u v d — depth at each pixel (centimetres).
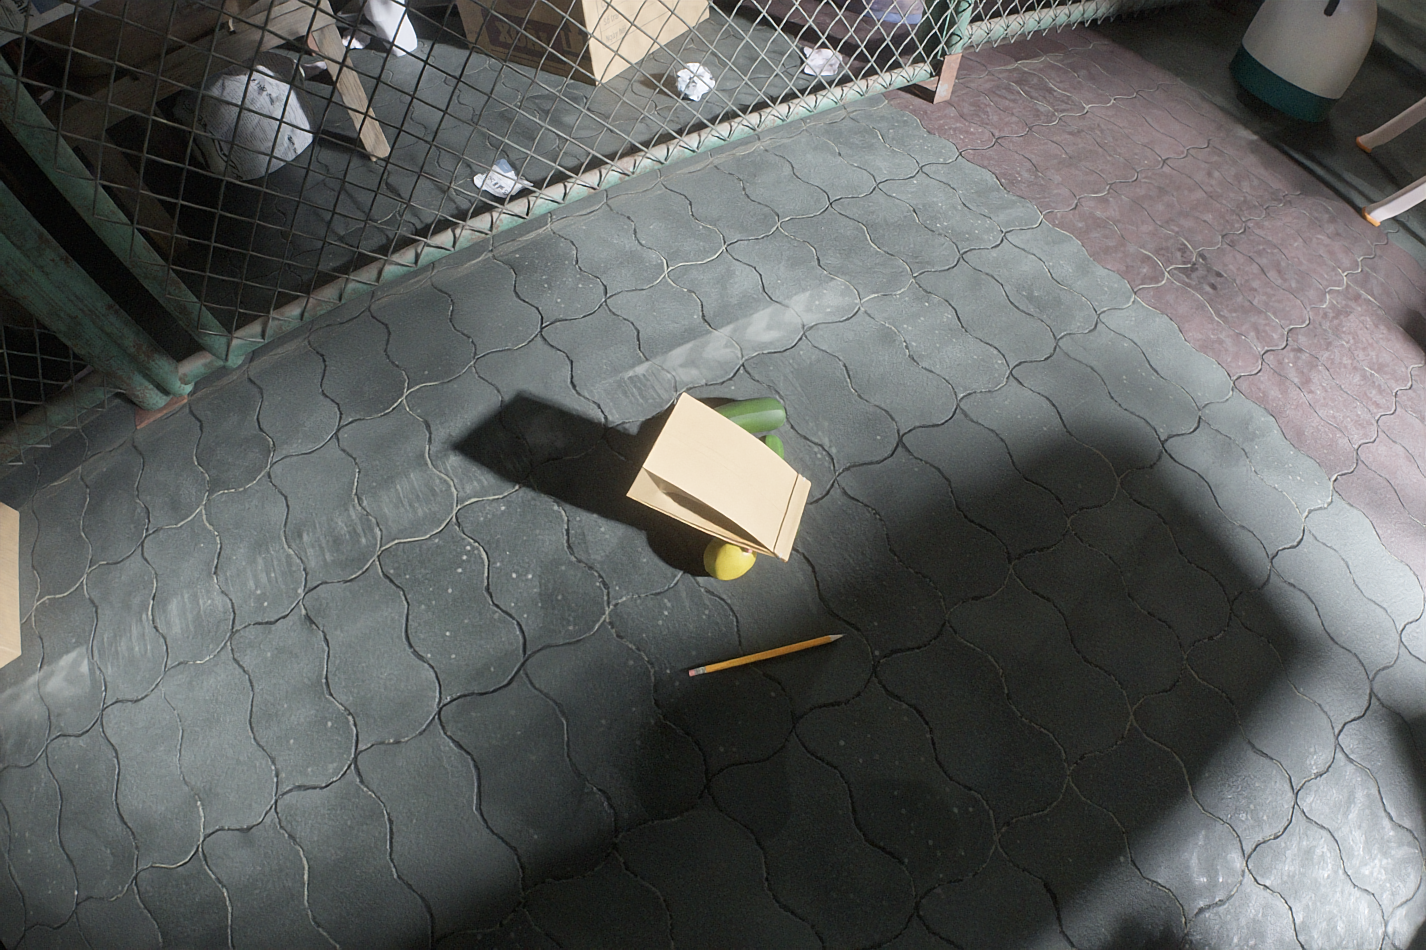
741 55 134.1
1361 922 51.3
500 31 128.4
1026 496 79.2
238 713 64.8
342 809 60.4
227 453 82.2
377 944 53.9
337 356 90.7
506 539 76.2
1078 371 89.4
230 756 62.3
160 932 51.9
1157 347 92.1
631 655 69.4
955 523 77.3
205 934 52.5
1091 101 129.1
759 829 60.7
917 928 55.7
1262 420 85.5
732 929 56.0
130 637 68.5
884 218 105.3
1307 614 70.4
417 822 60.2
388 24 131.0
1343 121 138.1
